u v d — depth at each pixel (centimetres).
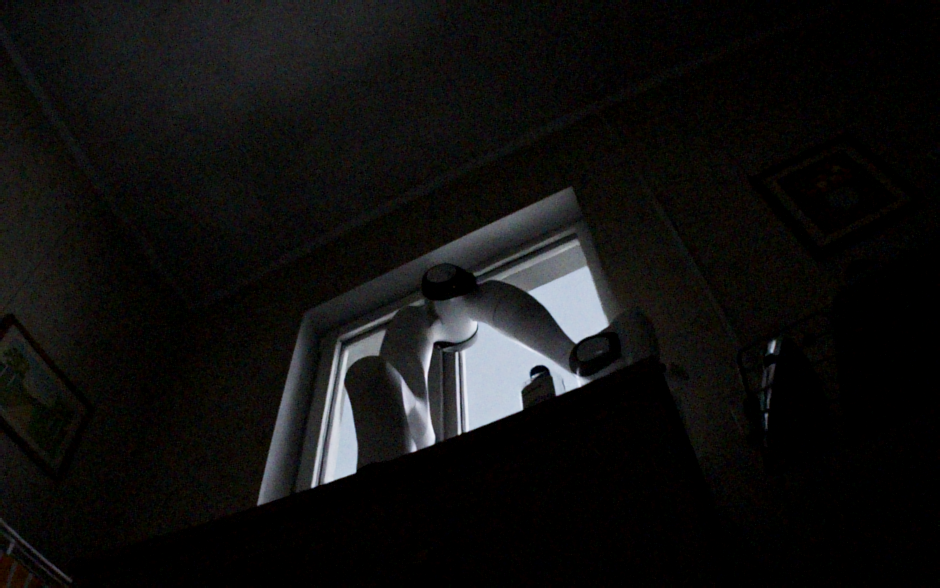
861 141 170.4
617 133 248.0
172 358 291.1
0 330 195.9
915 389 90.5
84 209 268.1
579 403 87.1
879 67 194.2
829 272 141.6
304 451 206.2
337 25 252.6
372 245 275.1
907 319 74.7
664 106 247.2
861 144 166.4
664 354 150.8
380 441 120.3
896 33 201.2
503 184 260.1
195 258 307.1
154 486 213.0
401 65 262.8
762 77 228.4
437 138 280.2
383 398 125.8
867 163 160.5
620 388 85.9
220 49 254.7
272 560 91.9
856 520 94.7
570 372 146.3
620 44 259.2
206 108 268.2
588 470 80.1
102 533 205.1
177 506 196.8
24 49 244.3
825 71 209.9
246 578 91.0
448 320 154.0
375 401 125.4
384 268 253.6
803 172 172.6
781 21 251.2
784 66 227.0
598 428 83.6
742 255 162.3
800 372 87.0
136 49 251.2
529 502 80.1
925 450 95.6
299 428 219.3
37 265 228.0
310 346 251.7
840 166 165.8
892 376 88.4
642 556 65.9
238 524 100.1
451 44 258.7
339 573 84.3
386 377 127.6
